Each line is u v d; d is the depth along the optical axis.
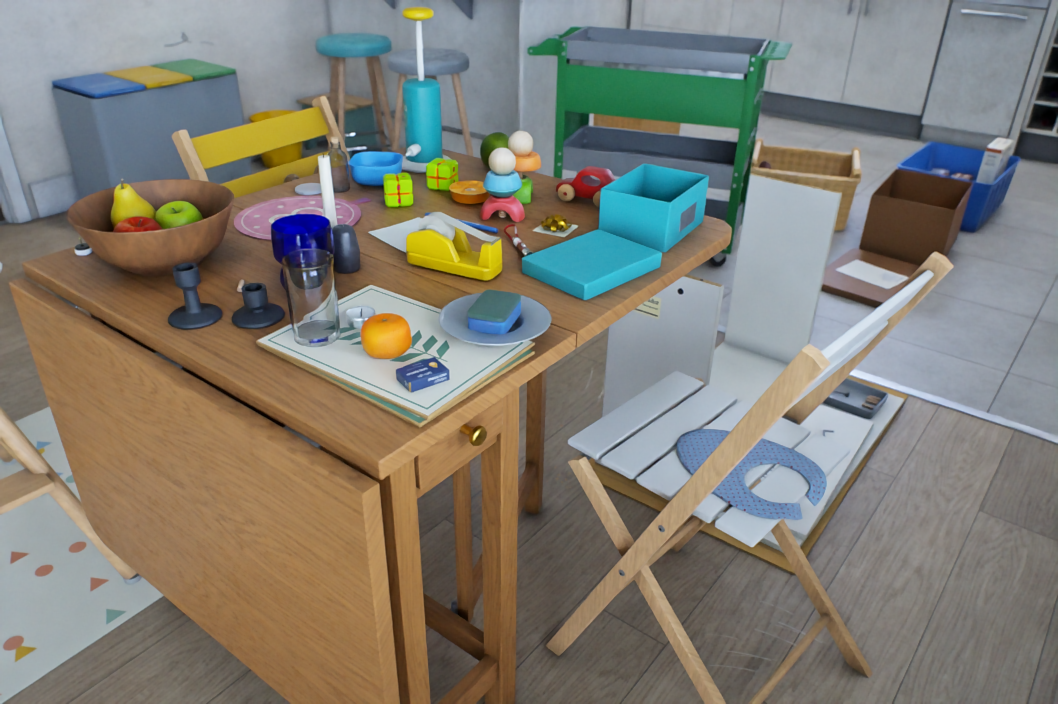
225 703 1.457
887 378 2.441
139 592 1.674
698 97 2.825
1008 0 4.133
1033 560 1.792
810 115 5.021
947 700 1.482
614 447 1.372
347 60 4.341
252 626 1.193
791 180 3.417
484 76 3.817
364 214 1.472
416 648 1.127
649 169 1.475
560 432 2.181
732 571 1.752
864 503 1.949
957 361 2.533
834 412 2.213
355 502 0.861
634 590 1.701
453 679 1.507
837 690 1.498
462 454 1.056
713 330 1.716
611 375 1.936
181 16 3.683
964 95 4.420
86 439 1.328
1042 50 4.124
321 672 1.100
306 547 0.977
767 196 2.297
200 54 3.811
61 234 3.317
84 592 1.672
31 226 3.387
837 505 1.932
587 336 1.125
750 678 1.518
